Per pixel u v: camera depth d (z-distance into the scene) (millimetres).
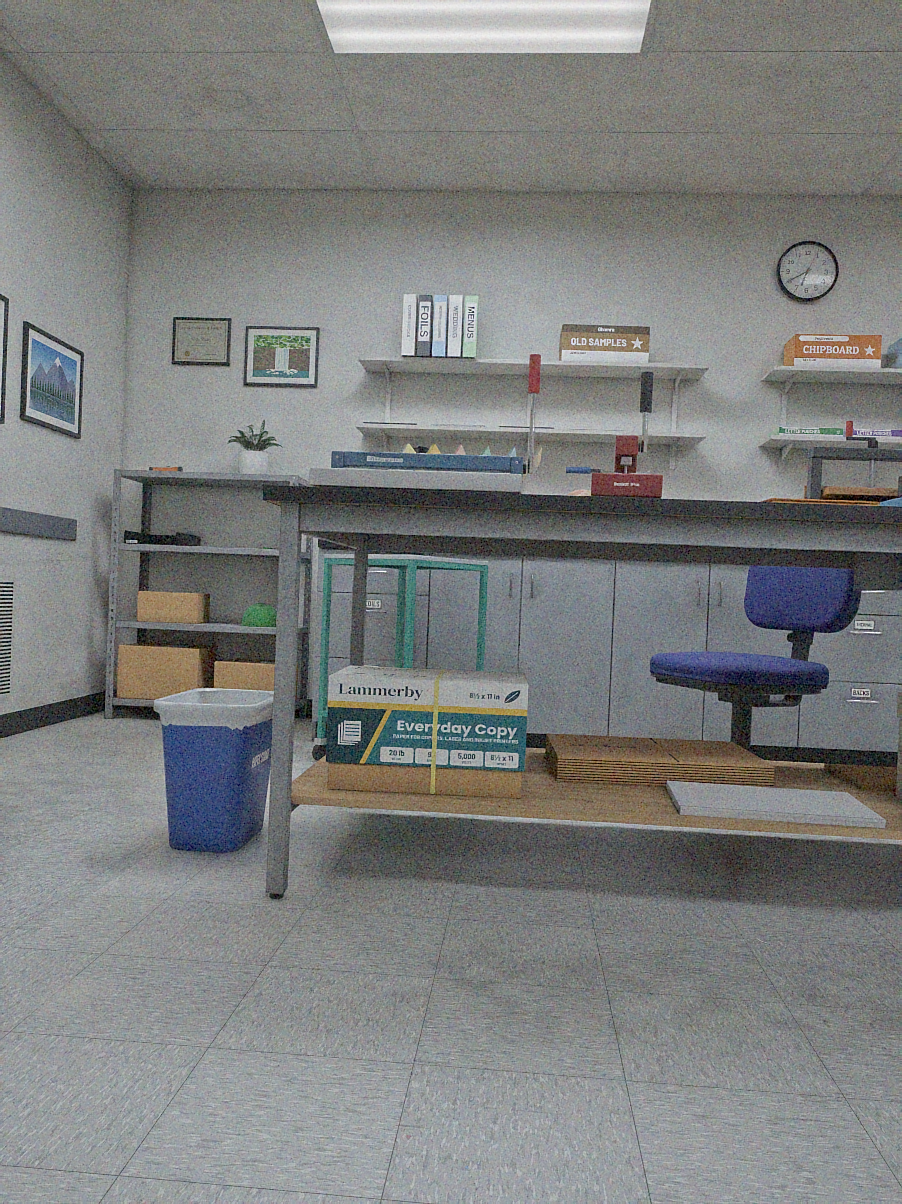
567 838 2655
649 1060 1391
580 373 4665
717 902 2141
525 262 4767
